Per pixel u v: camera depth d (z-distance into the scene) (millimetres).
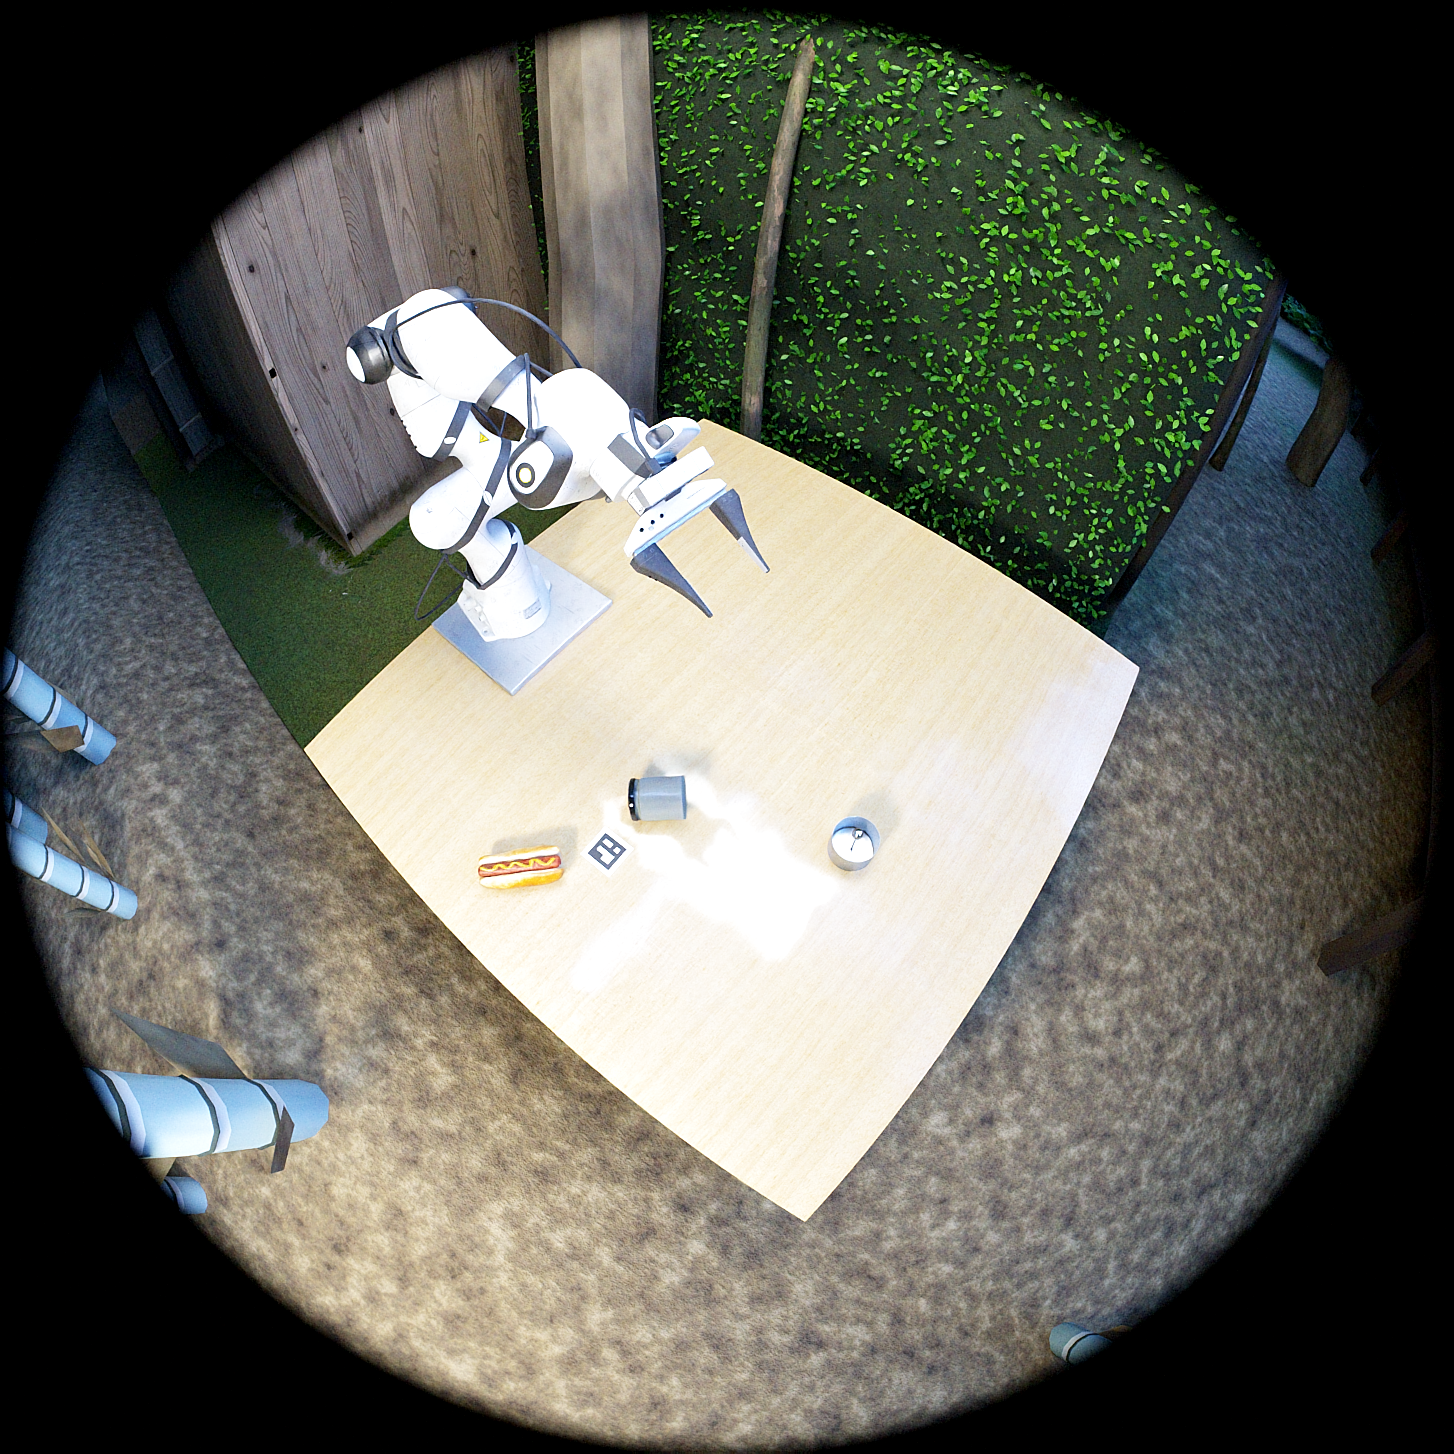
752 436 1953
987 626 1332
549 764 1173
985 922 1029
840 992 980
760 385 1791
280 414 1744
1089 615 1764
